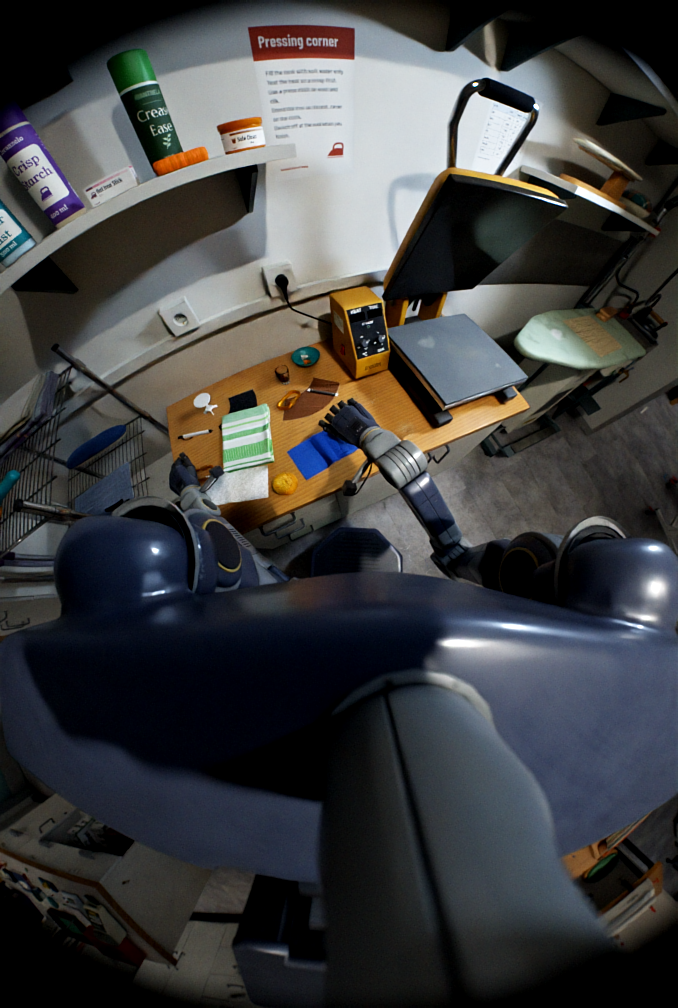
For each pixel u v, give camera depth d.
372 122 0.198
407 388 0.700
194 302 0.472
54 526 0.836
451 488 1.469
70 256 0.215
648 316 0.766
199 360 0.643
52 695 0.058
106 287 0.316
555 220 0.474
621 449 1.571
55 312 0.282
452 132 0.160
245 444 0.664
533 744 0.057
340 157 0.264
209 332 0.557
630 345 0.743
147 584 0.116
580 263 0.696
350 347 0.618
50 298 0.252
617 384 1.179
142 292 0.376
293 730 0.062
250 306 0.544
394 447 0.349
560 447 1.560
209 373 0.709
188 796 0.051
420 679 0.065
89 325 0.361
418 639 0.071
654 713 0.053
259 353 0.735
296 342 0.761
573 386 1.019
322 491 0.633
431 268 0.440
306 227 0.408
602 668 0.063
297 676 0.067
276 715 0.063
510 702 0.063
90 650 0.067
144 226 0.255
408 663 0.068
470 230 0.316
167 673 0.066
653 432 1.644
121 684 0.063
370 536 1.144
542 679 0.064
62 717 0.055
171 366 0.607
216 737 0.060
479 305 0.880
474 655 0.068
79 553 0.097
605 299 0.943
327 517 1.109
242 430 0.675
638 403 1.093
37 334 0.288
